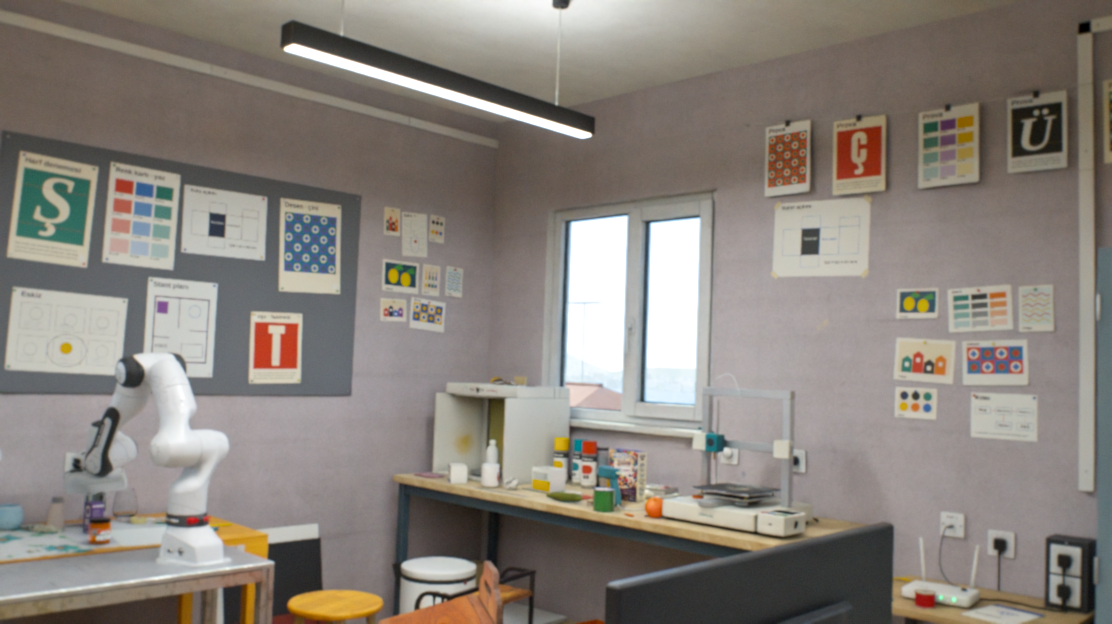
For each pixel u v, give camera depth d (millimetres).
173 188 3596
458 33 3545
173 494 2721
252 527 3822
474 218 4727
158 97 3570
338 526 4118
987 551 2978
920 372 3177
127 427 3465
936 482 3113
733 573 891
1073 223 2866
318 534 4045
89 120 3383
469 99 2867
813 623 963
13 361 3174
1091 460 2762
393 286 4352
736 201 3770
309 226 4028
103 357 3394
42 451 3247
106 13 3430
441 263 4568
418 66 2705
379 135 4316
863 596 1087
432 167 4538
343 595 3177
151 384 2816
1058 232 2895
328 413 4094
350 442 4173
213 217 3713
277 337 3908
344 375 4143
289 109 3981
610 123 4293
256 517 3836
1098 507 2392
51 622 3253
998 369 2995
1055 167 2889
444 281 4580
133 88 3501
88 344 3357
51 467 3268
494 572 2530
